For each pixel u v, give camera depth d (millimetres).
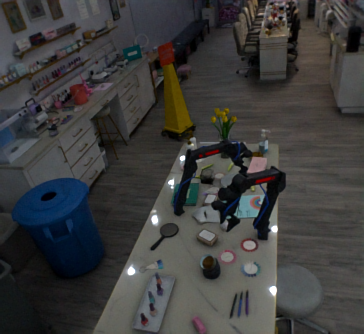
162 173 3847
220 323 1412
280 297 1818
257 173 1529
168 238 1889
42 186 2636
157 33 6961
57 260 2571
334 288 2291
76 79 4099
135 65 4748
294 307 1760
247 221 1912
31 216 2320
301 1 9586
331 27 7549
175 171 2466
